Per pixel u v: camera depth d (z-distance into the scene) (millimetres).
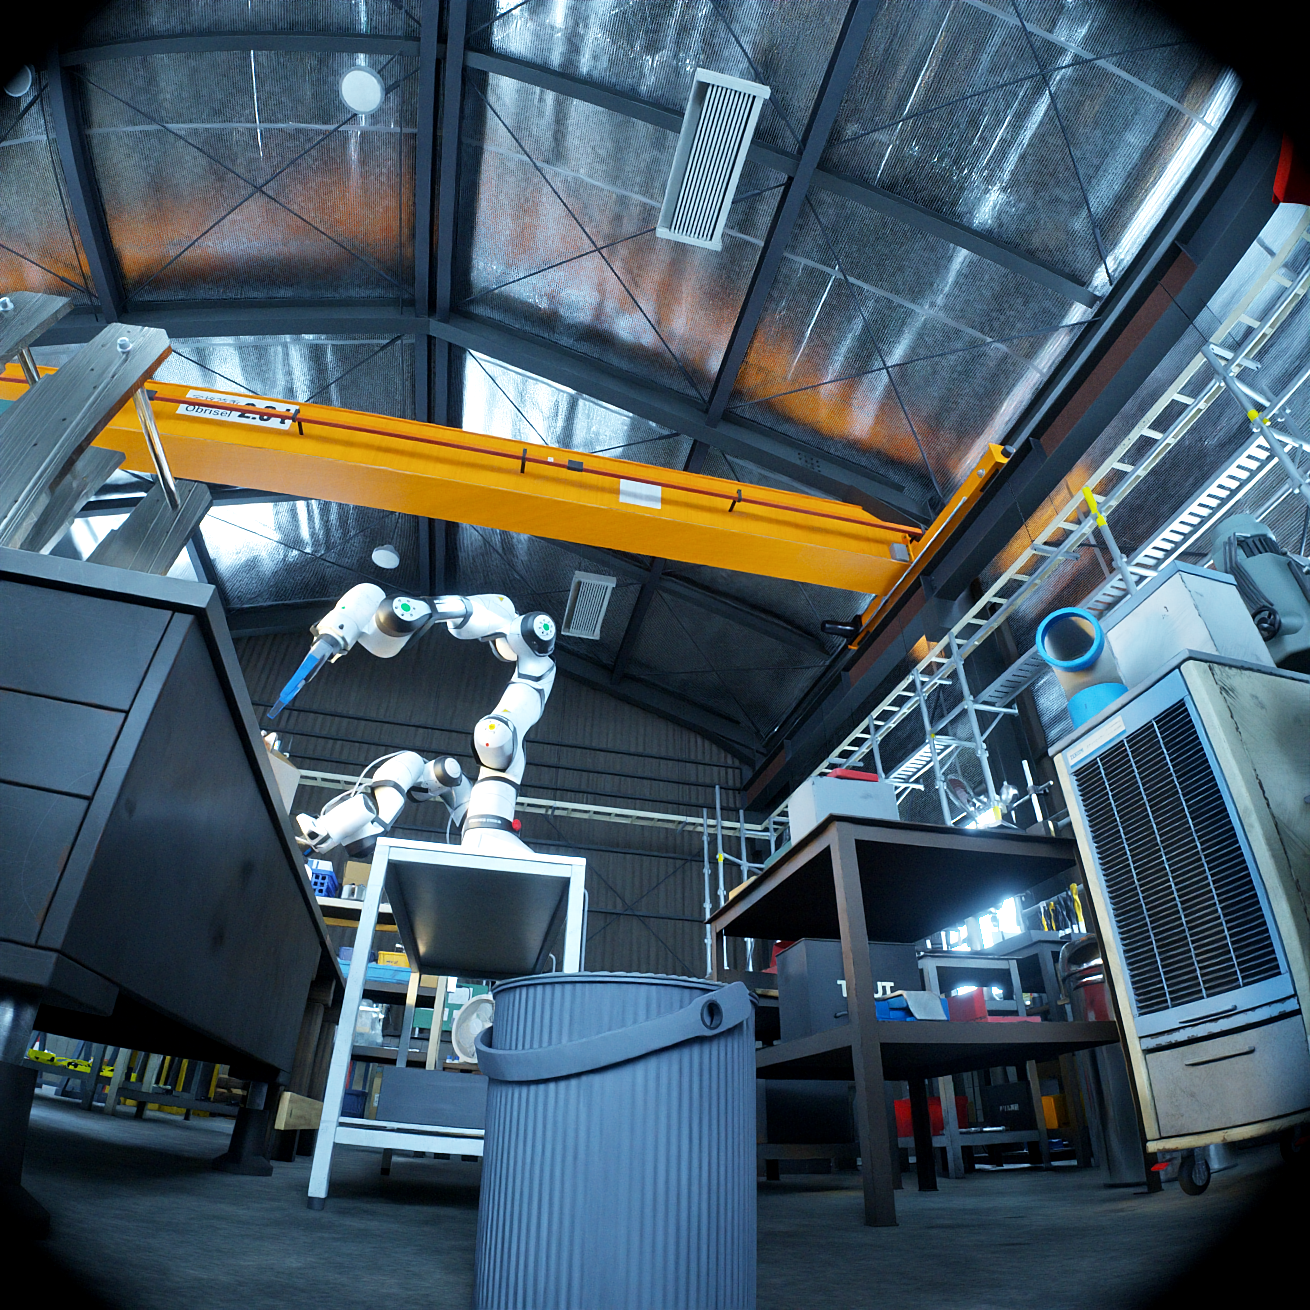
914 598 7835
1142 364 4977
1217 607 1571
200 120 6118
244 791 1029
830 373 7571
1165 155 4980
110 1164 1200
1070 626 1687
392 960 4181
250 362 8403
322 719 11604
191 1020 911
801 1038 1659
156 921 752
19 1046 548
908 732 8512
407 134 6811
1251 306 4524
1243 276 4589
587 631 10692
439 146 6994
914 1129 2160
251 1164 1519
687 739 12800
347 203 7215
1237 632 1537
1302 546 4001
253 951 1215
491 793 1727
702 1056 601
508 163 6958
